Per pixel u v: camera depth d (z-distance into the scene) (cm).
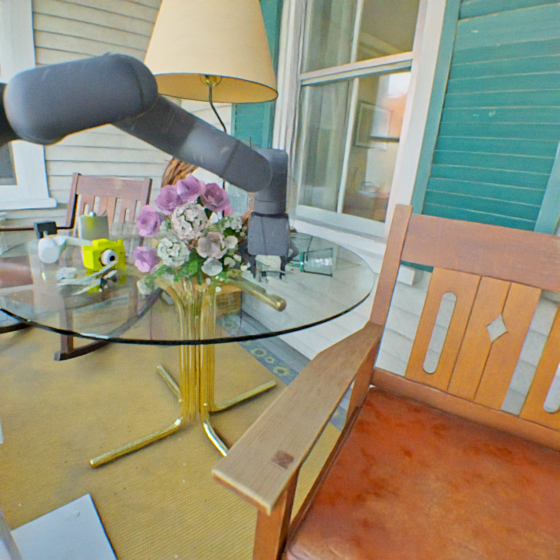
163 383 153.1
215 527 92.8
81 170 239.7
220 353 180.7
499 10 84.4
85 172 241.5
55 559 78.8
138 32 230.9
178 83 97.9
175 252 71.4
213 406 128.2
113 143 246.7
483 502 55.7
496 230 72.5
